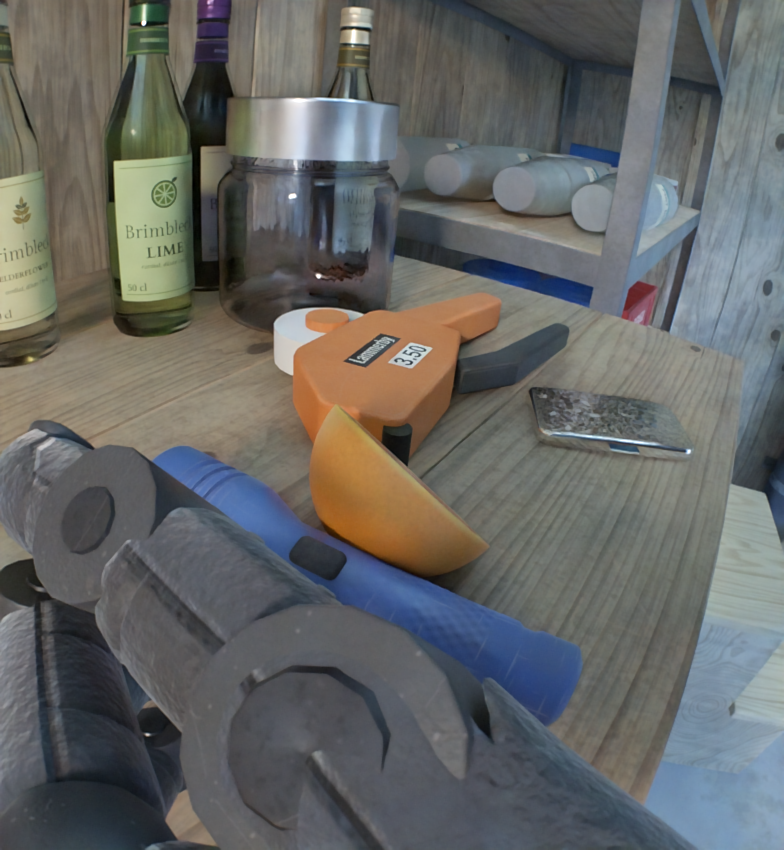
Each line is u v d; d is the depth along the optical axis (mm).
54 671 54
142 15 294
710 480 302
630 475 300
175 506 57
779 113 1174
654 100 495
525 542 248
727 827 815
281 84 666
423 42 862
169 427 303
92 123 483
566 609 215
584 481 292
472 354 421
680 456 313
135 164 334
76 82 446
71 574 53
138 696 96
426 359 323
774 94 1159
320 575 178
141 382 345
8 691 50
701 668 813
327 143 345
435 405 312
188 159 361
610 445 314
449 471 290
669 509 276
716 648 784
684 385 414
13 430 286
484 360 349
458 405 351
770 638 739
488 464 299
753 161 1277
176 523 54
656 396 391
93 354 375
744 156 1286
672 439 318
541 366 416
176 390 339
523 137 1340
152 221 359
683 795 886
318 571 178
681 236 1045
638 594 223
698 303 1548
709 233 1444
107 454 59
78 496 57
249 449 292
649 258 721
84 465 59
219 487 197
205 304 471
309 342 331
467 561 204
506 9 888
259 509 193
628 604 218
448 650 165
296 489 268
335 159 353
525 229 680
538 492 281
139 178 340
